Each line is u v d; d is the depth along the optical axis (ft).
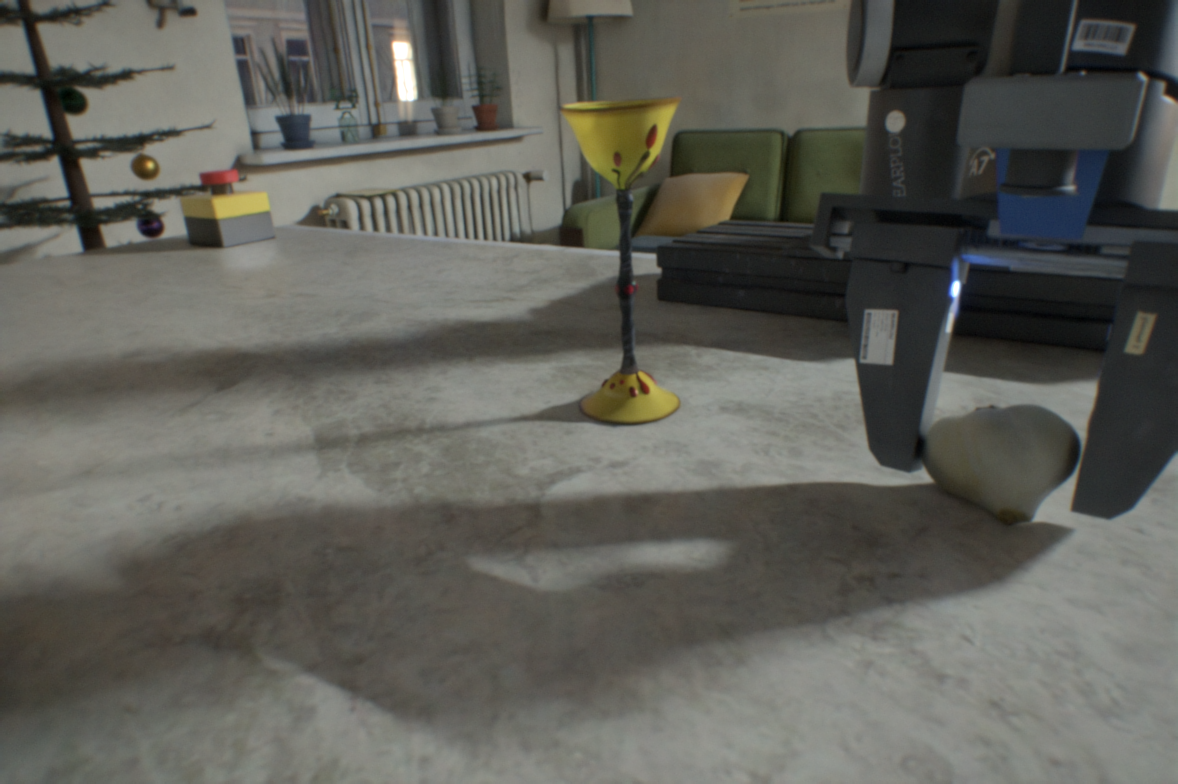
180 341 1.666
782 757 0.564
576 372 1.365
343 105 9.095
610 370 1.367
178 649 0.709
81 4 6.187
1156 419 0.745
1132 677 0.623
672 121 11.549
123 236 6.719
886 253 0.865
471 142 10.266
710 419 1.144
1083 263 0.796
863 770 0.550
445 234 10.115
